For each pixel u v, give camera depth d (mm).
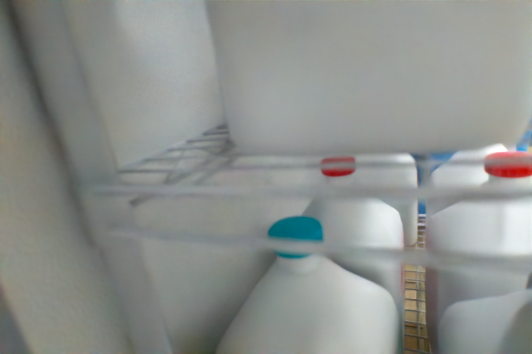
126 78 258
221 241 163
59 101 177
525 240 322
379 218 415
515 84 123
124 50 257
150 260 279
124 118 256
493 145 132
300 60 150
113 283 215
